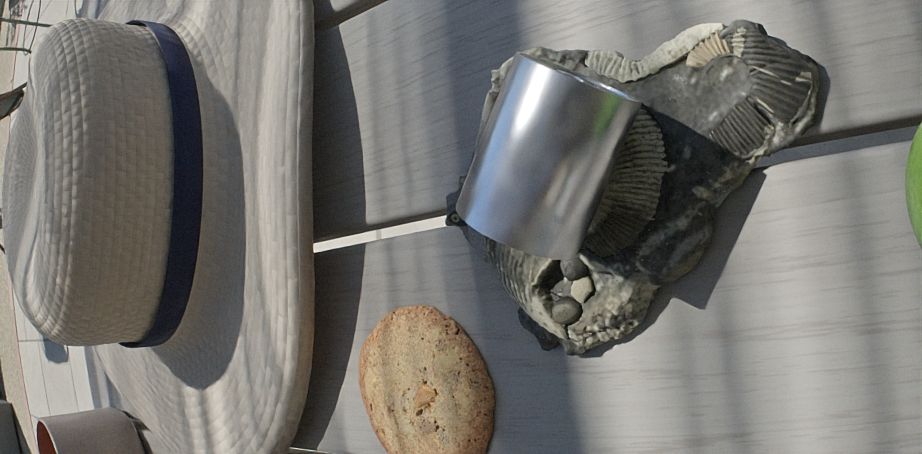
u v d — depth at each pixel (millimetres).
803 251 209
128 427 383
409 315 265
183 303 299
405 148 272
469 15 259
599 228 211
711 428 220
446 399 254
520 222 180
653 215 208
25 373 2552
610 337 228
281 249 265
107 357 377
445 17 264
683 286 224
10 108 2409
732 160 209
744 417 216
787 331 211
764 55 201
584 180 182
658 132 210
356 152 284
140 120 266
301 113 267
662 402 227
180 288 293
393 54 276
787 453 210
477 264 257
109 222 248
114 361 375
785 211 211
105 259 249
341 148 288
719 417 219
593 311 223
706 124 207
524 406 249
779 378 212
